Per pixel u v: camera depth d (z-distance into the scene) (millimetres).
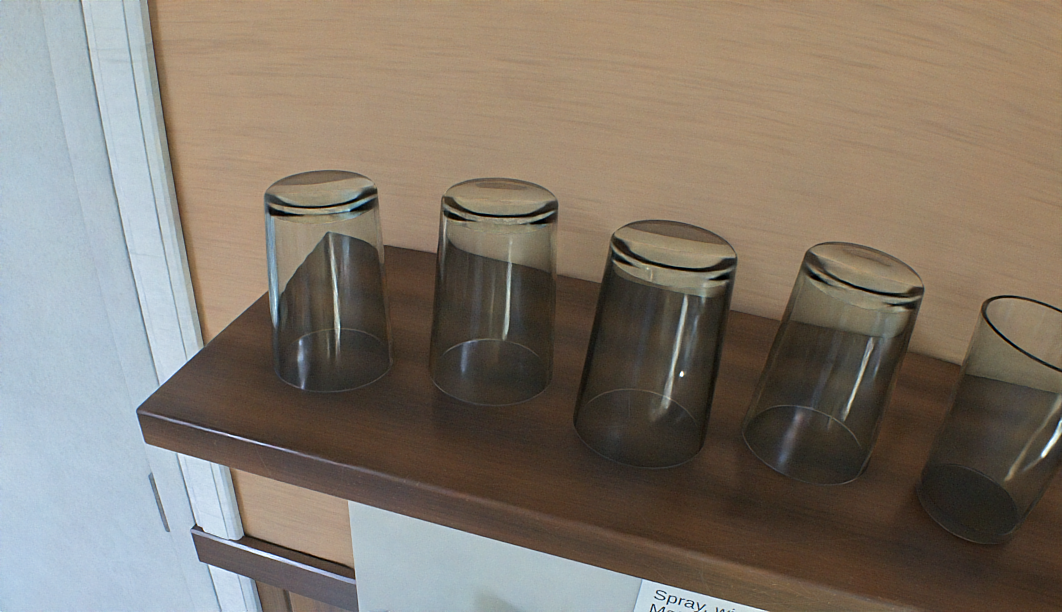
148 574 1045
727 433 387
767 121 428
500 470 363
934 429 393
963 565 317
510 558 696
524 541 355
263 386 413
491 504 348
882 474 364
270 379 418
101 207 645
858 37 377
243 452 387
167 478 858
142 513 953
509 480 358
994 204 401
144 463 885
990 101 367
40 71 593
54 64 569
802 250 469
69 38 545
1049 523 337
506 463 367
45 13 540
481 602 750
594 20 427
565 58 448
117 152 586
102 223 657
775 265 482
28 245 730
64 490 993
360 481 369
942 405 411
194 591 997
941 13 350
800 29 388
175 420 392
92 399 847
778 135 431
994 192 397
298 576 851
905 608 301
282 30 496
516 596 726
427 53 475
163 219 616
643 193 485
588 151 481
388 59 486
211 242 634
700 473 363
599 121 466
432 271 516
